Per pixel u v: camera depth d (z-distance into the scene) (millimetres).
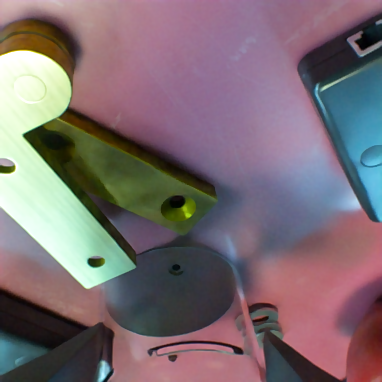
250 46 195
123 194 221
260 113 214
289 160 232
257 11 187
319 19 192
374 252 278
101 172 212
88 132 200
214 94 206
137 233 249
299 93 211
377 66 181
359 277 290
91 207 210
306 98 213
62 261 222
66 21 181
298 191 244
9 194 196
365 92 187
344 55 186
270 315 296
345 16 193
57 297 270
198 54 195
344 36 193
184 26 187
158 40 189
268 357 222
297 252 271
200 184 229
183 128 214
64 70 168
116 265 228
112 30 185
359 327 285
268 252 269
